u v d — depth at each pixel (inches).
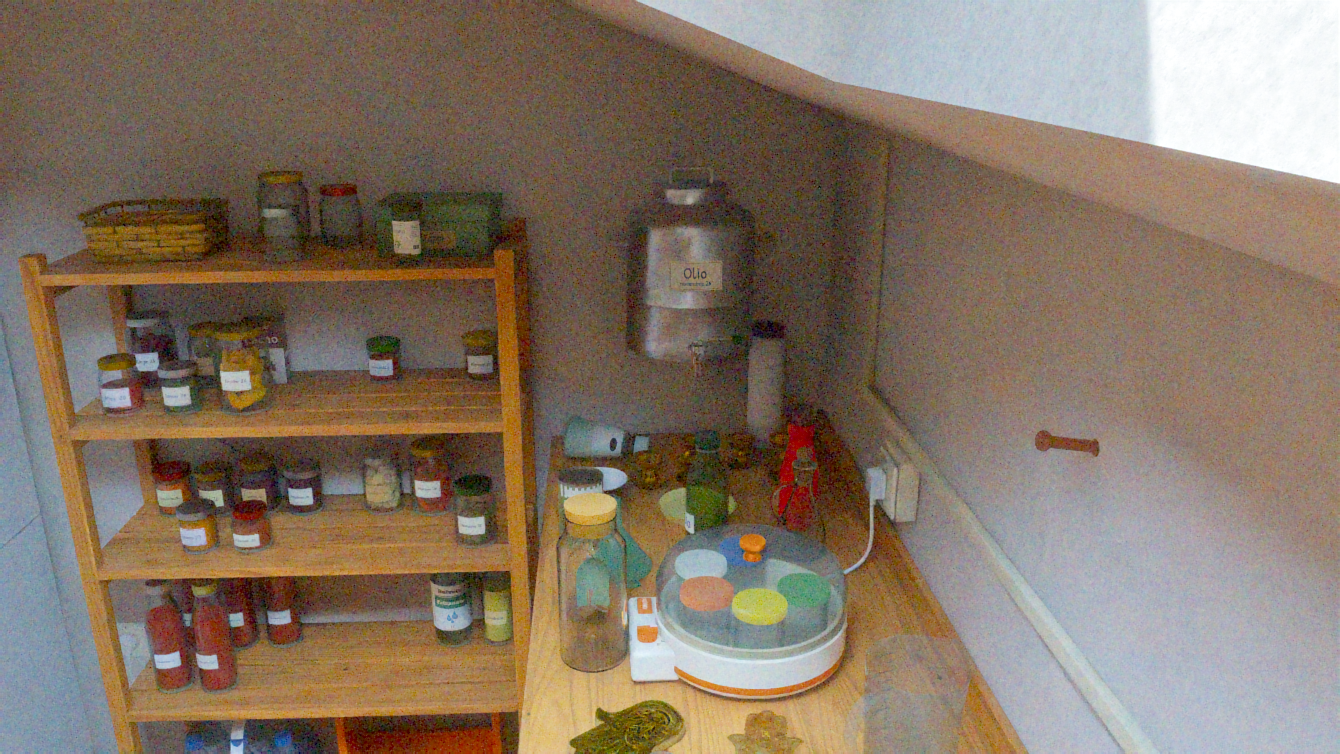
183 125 73.28
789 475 65.51
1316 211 11.17
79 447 68.33
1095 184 25.00
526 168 76.09
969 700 49.04
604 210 77.49
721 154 76.81
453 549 74.02
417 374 78.60
